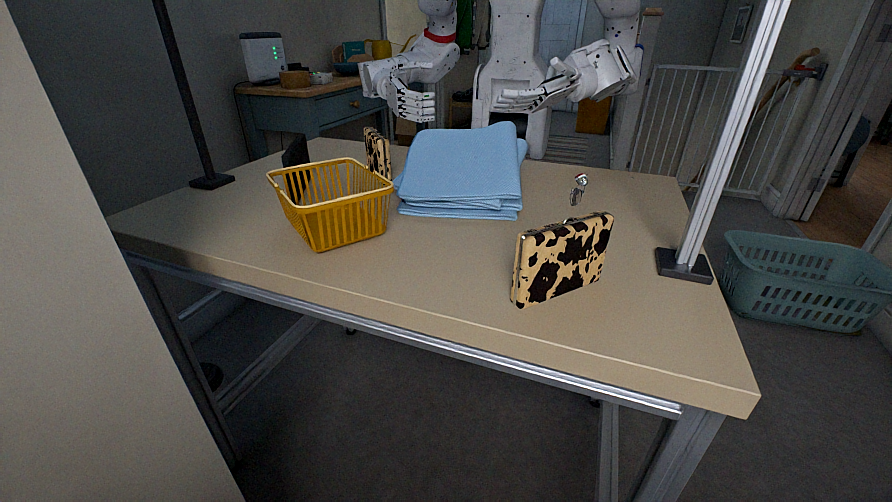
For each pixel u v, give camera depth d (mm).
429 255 525
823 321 1438
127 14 1006
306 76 1298
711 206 440
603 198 702
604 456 778
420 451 1015
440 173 647
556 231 395
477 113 1127
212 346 1345
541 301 431
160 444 416
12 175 267
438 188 618
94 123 983
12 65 256
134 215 635
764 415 1104
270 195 711
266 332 1410
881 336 1364
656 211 653
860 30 1790
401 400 1155
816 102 2085
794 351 1326
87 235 318
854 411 1110
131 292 360
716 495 912
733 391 331
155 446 410
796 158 2196
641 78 2361
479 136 706
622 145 2580
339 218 618
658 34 4414
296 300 527
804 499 899
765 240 1591
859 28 1796
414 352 1327
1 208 264
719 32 4182
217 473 501
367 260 513
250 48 1267
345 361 1290
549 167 857
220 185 747
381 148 716
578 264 431
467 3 2916
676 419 380
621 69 800
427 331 435
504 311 421
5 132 259
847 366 1263
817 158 2074
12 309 279
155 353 393
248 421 1088
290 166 640
